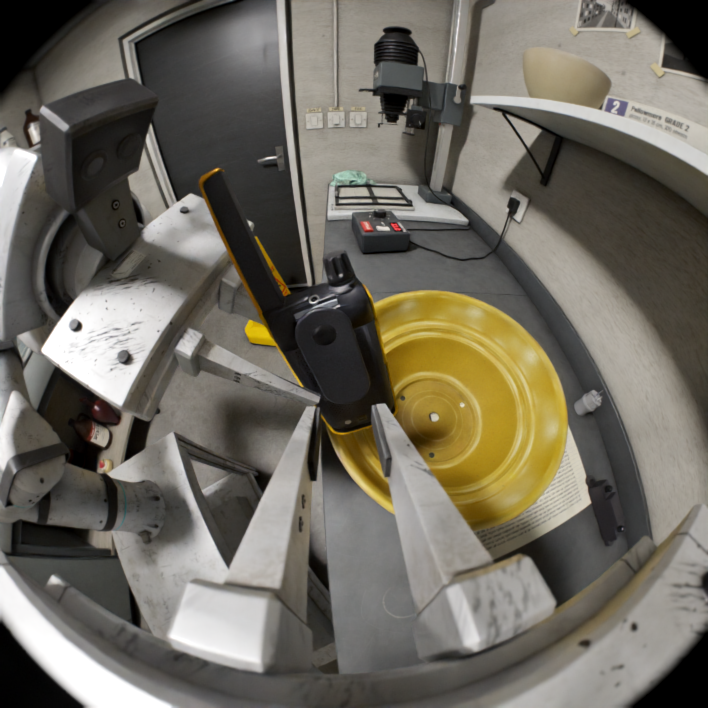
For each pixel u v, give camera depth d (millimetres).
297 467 55
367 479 201
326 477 311
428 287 552
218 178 68
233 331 1555
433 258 633
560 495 271
